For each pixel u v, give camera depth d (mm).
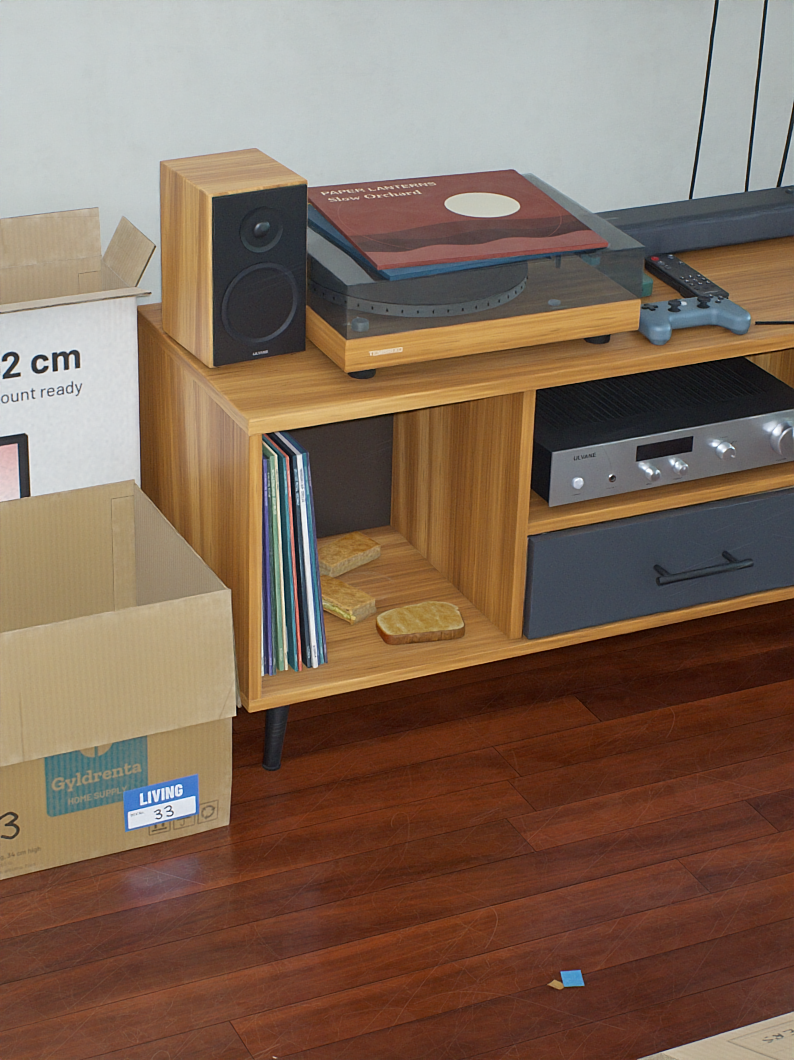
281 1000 2788
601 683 3467
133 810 3029
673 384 3421
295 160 3366
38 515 3189
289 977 2828
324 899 2970
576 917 2951
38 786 2953
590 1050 2723
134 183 3275
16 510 3171
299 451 3058
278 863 3037
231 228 2990
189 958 2855
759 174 3718
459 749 3294
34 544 3204
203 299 3039
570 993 2815
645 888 3011
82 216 3222
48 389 3150
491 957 2873
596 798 3193
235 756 3262
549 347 3172
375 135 3403
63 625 2873
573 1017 2775
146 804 3034
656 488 3321
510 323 3086
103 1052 2696
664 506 3299
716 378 3445
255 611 3058
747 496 3355
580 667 3507
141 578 3271
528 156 3526
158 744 3006
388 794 3188
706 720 3382
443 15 3371
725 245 3527
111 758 2984
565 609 3279
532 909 2963
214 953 2865
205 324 3049
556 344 3182
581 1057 2711
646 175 3629
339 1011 2773
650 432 3268
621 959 2877
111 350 3166
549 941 2905
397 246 3059
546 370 3101
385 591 3395
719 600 3399
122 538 3258
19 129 3173
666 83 3576
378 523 3576
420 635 3258
